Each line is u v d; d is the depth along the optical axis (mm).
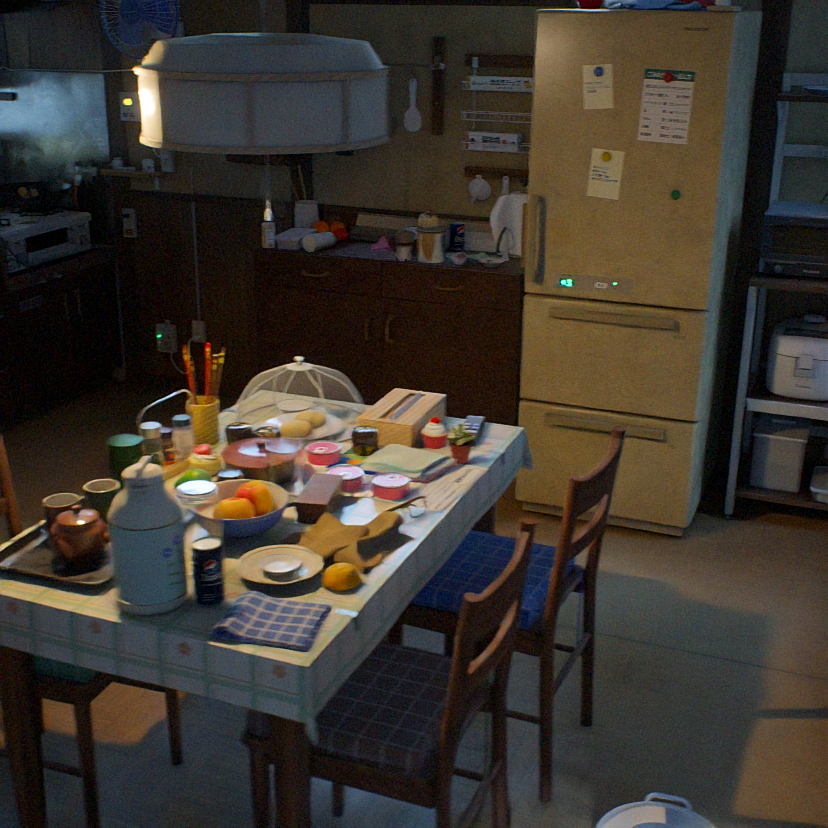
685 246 3766
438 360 4553
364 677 2386
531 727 3063
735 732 3048
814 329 4144
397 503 2615
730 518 4290
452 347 4513
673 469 4020
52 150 5498
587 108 3747
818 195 4270
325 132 2194
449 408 4601
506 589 2108
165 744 2981
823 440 4543
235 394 5528
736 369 4581
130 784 2829
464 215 4817
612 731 3048
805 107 4194
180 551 2134
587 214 3855
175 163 5266
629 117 3706
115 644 2126
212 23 4980
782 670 3332
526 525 2278
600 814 2738
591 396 4050
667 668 3337
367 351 4661
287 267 4681
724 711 3138
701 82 3591
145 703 3153
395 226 4890
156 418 5274
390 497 2628
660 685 3254
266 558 2304
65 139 5451
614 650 3427
